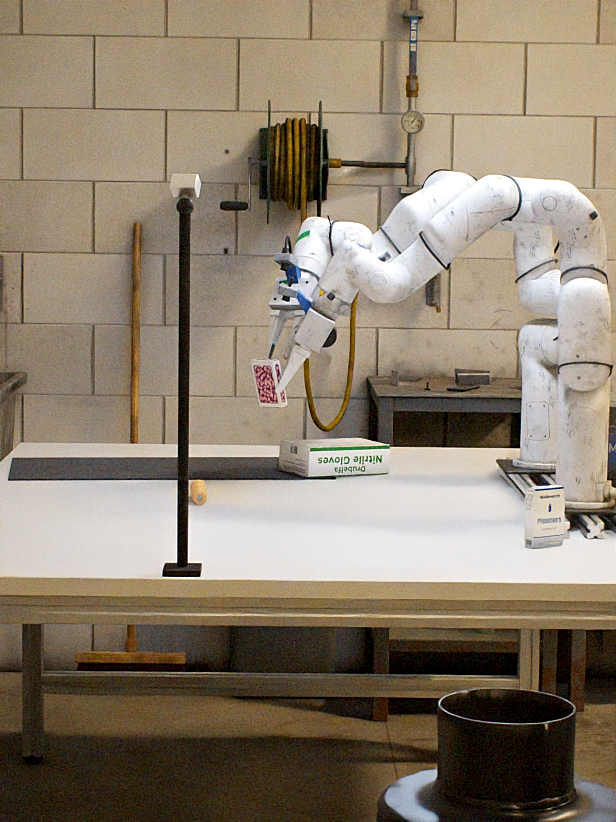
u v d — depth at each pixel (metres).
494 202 3.504
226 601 3.006
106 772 4.593
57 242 5.420
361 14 5.367
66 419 5.475
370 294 3.573
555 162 5.421
